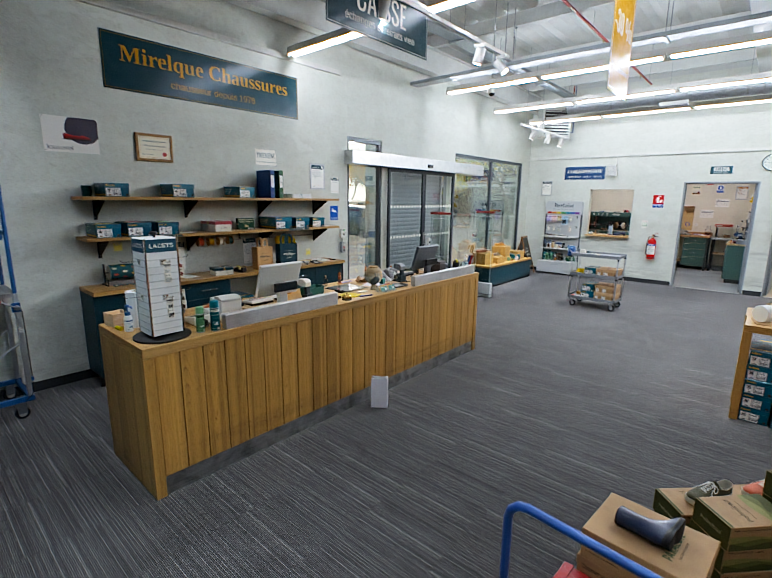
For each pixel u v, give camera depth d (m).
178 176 4.605
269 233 5.289
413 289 4.129
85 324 4.104
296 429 3.290
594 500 2.596
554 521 1.141
